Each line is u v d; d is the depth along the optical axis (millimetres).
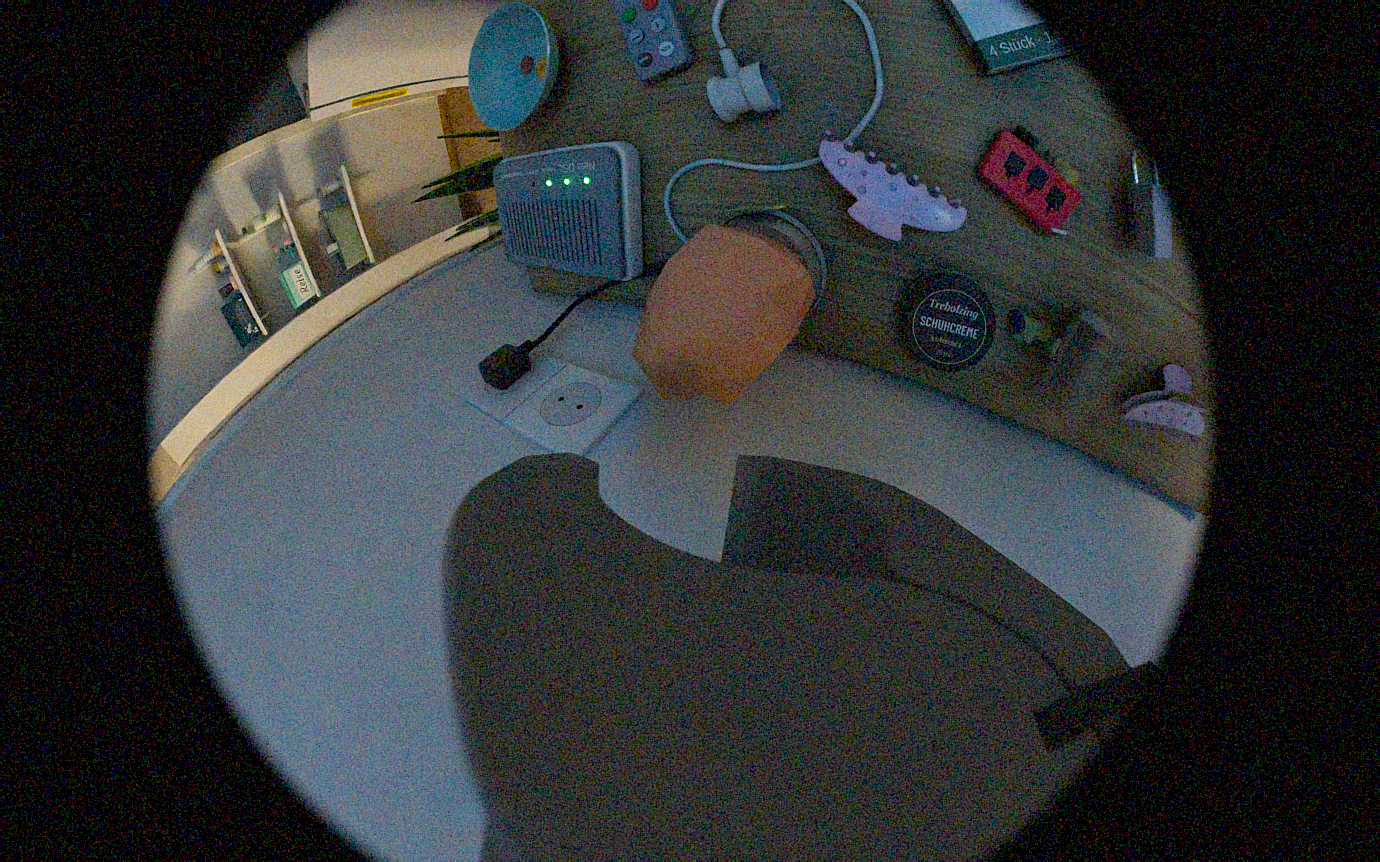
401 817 59
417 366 355
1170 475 107
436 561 176
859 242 215
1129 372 118
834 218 213
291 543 169
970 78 94
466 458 240
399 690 112
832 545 64
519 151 296
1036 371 180
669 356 154
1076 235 108
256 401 345
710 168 233
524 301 451
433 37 453
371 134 849
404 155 1060
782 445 234
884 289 226
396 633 137
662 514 201
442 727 103
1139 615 76
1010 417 214
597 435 240
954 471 202
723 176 233
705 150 224
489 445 249
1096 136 61
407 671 122
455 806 73
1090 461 180
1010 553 148
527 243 336
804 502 75
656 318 173
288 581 143
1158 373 97
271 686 81
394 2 260
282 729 64
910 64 110
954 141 129
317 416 304
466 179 491
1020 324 163
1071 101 60
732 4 127
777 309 165
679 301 162
